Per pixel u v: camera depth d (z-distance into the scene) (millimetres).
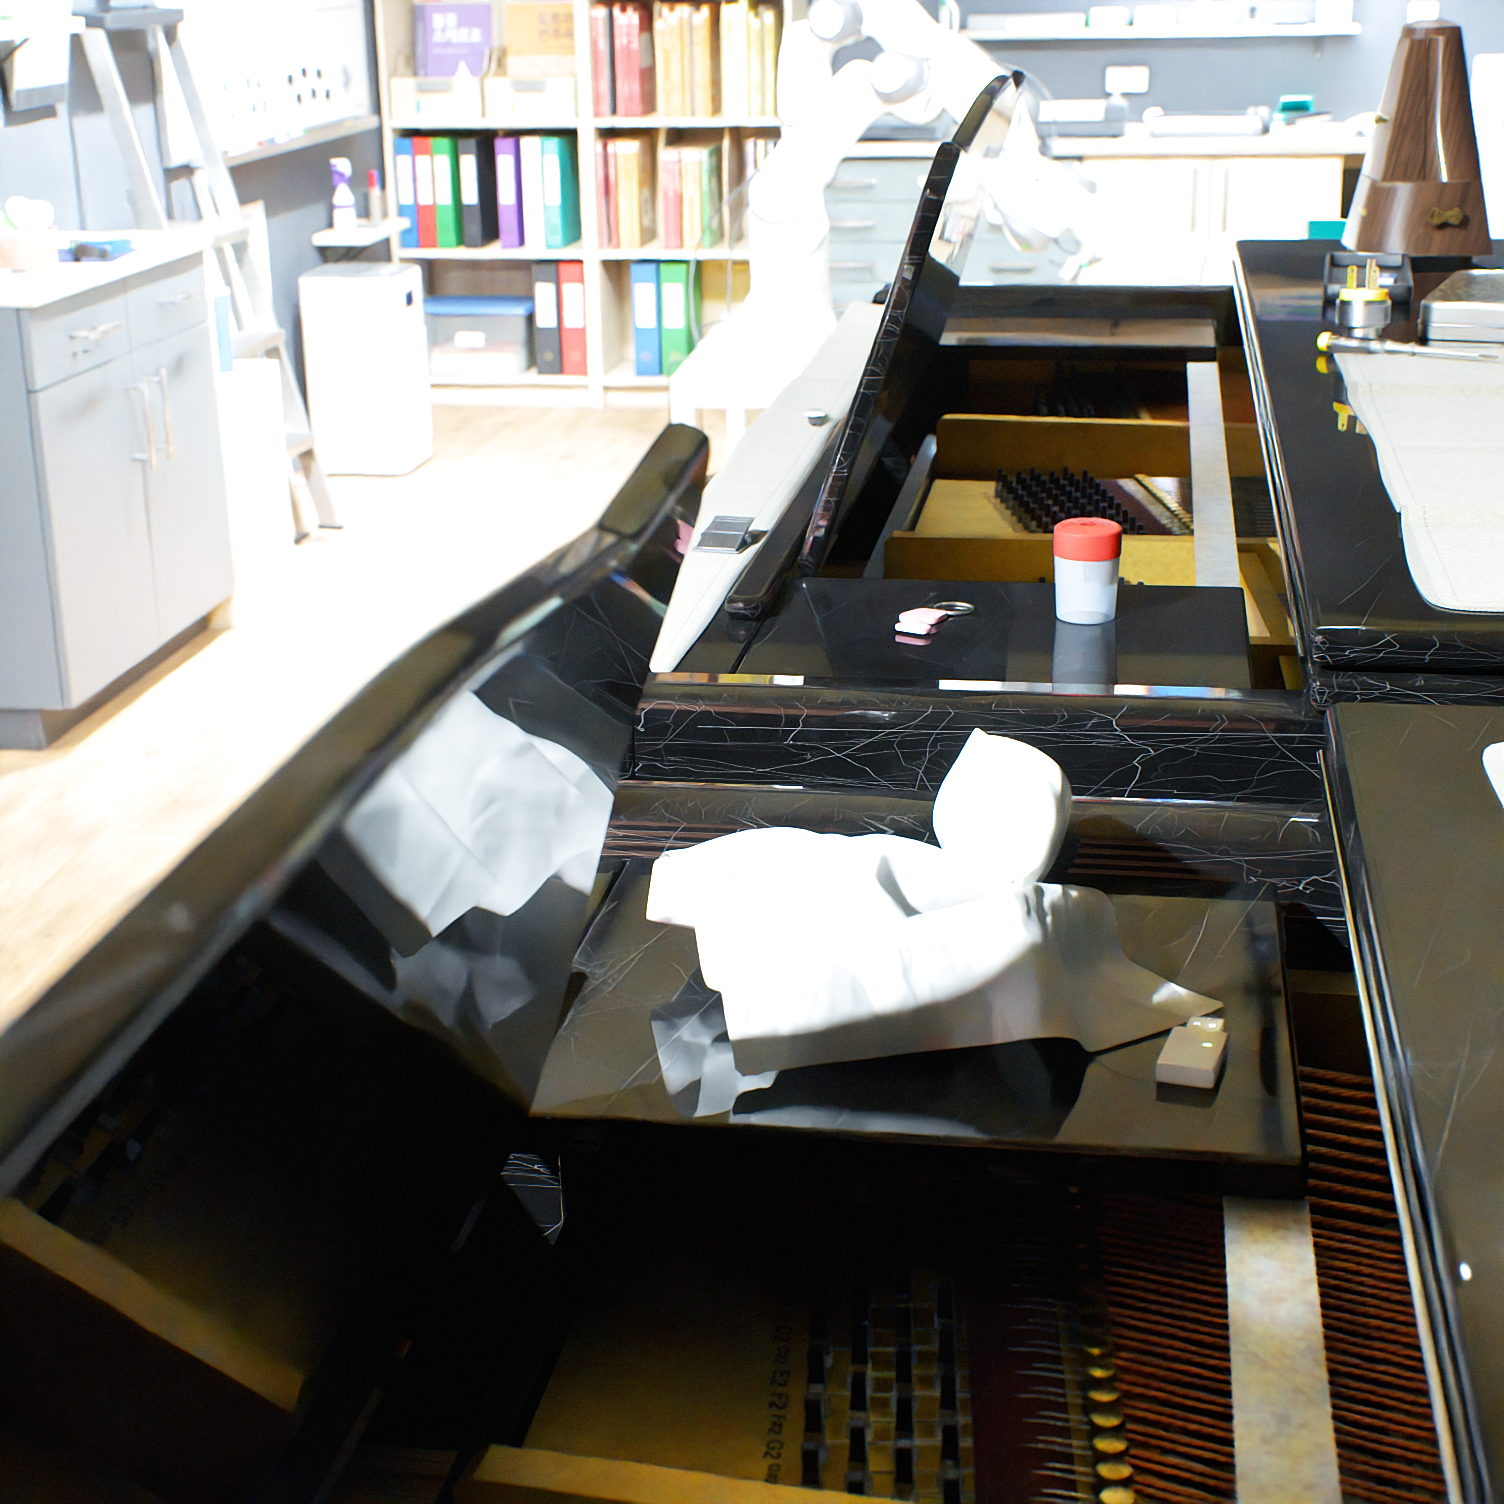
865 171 6800
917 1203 943
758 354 4941
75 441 4303
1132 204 6718
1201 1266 865
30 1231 274
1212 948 972
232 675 4794
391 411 6445
